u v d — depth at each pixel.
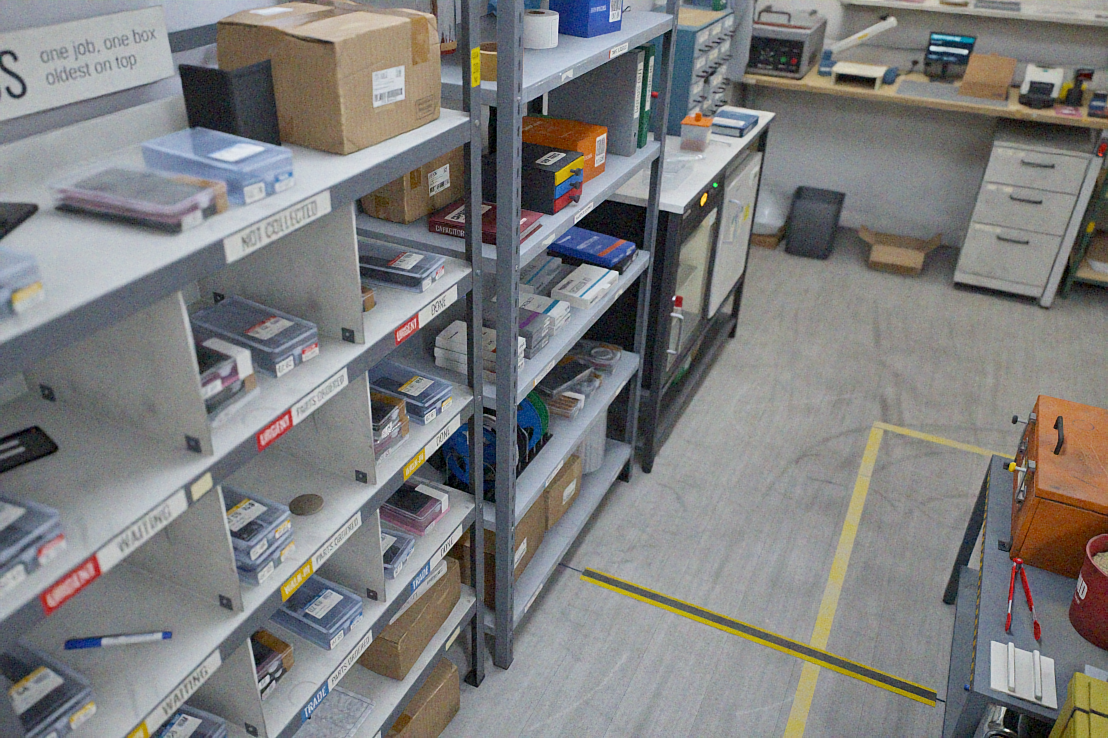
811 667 2.351
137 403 1.181
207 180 1.126
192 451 1.172
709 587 2.585
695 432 3.248
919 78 4.325
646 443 2.974
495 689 2.259
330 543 1.457
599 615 2.480
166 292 1.011
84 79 1.248
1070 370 3.715
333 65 1.272
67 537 1.029
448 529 1.895
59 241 1.042
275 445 1.635
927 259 4.645
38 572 0.981
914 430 3.304
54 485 1.106
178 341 1.086
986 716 1.994
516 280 1.767
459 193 2.008
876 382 3.585
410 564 1.803
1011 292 4.271
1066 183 3.926
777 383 3.555
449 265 1.688
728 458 3.119
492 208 1.900
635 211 2.649
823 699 2.267
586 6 1.950
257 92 1.291
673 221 2.571
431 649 1.978
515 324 1.814
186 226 1.073
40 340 0.882
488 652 2.358
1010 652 1.739
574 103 2.310
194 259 1.037
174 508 1.109
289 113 1.349
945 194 4.713
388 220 1.888
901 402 3.465
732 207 3.192
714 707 2.234
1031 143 3.956
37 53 1.179
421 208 1.897
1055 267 4.090
